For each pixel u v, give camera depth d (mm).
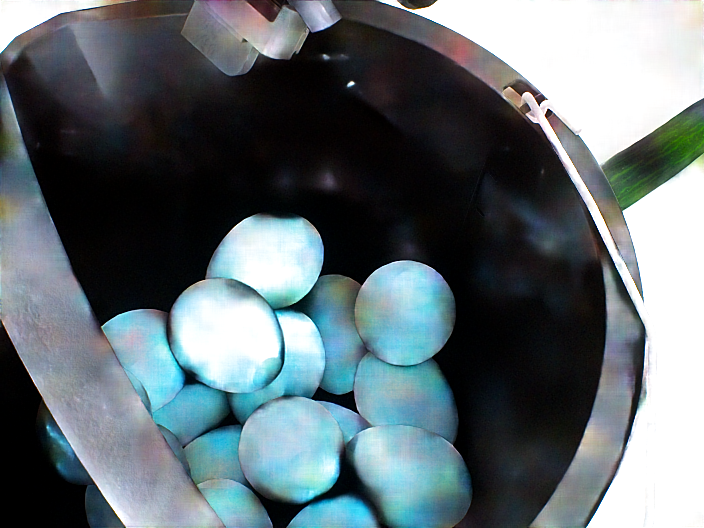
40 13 826
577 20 817
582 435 372
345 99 514
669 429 648
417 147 516
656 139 717
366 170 553
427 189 535
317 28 244
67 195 513
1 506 446
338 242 618
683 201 732
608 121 767
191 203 578
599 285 406
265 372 506
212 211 590
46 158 489
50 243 55
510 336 519
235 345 502
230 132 540
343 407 594
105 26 474
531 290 483
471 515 542
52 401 57
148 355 537
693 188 737
